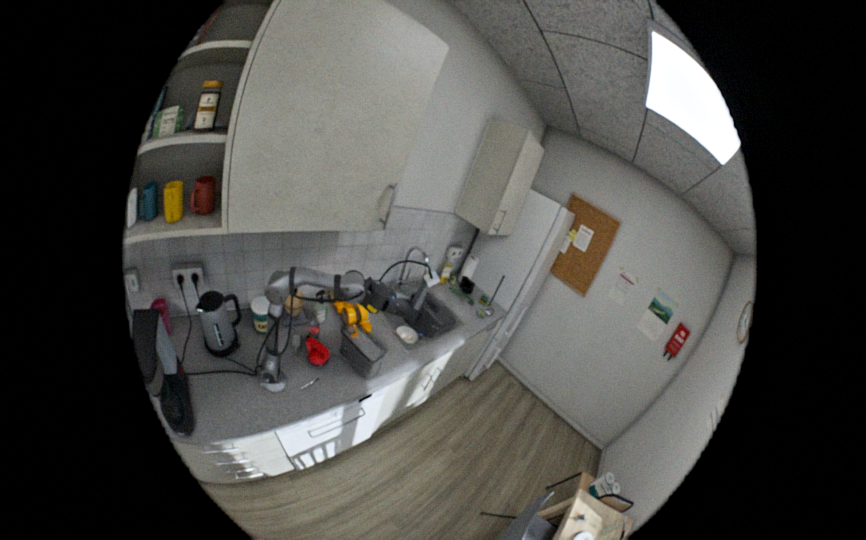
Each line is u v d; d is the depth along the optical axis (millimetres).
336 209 682
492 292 1978
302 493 750
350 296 558
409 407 1493
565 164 2000
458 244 1949
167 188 265
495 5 671
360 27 410
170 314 466
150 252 320
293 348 818
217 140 318
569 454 1593
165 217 271
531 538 584
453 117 1223
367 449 1250
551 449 1640
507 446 1613
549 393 2191
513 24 773
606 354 1773
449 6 762
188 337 493
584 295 1937
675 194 1231
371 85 542
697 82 196
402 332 1425
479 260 2054
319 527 591
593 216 1846
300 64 373
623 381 1610
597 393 1800
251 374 600
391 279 1554
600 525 412
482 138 1495
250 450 491
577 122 1566
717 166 443
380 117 623
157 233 233
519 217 1770
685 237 1189
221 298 576
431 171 1334
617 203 1677
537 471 1401
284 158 481
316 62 399
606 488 745
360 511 822
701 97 234
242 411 468
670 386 1169
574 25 550
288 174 511
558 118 1738
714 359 622
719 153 328
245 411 477
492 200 1481
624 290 1668
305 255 993
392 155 730
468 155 1488
